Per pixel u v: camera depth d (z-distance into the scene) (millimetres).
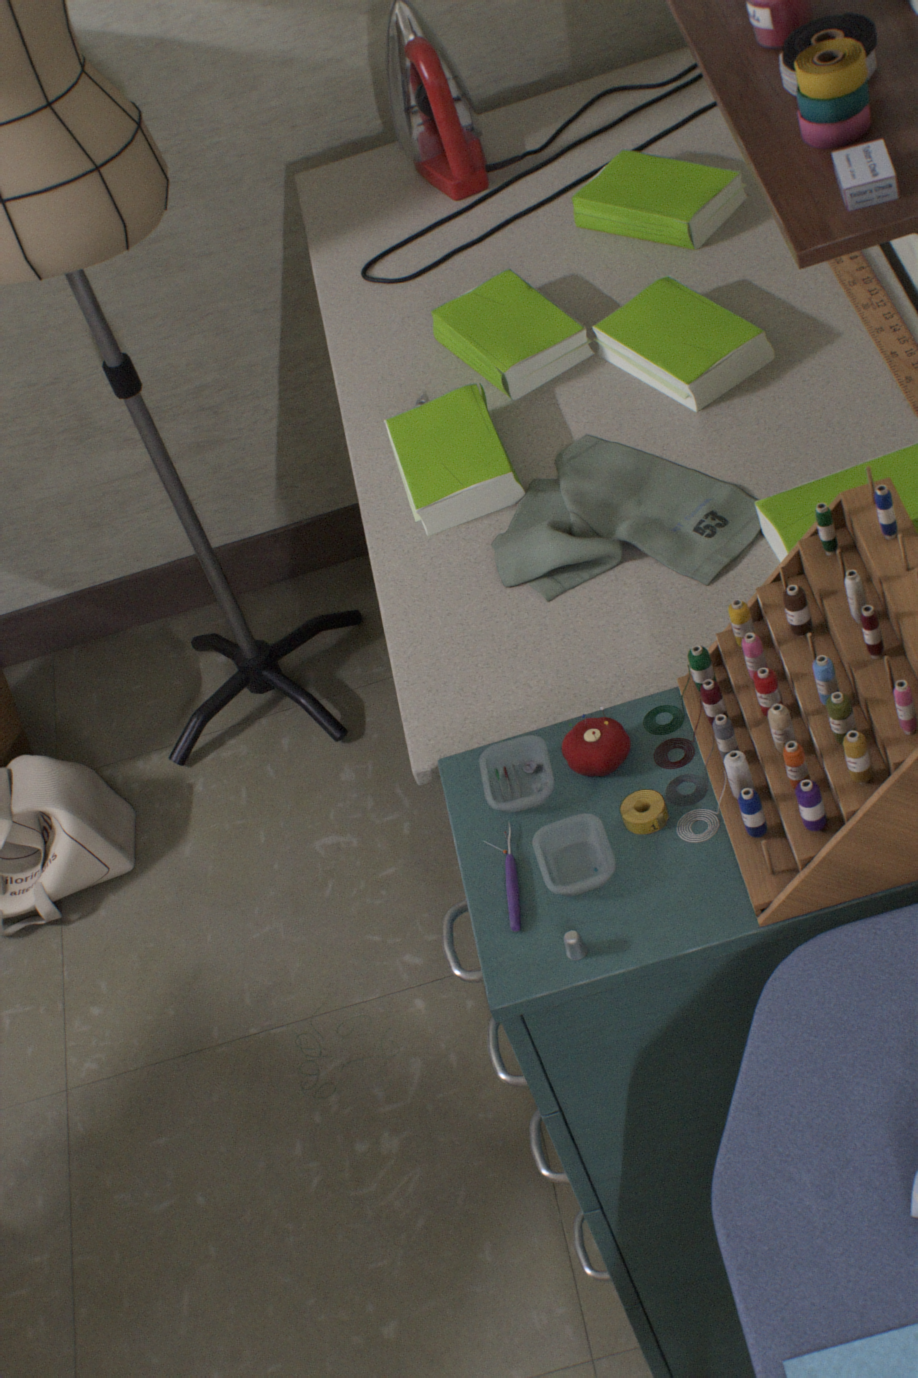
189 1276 2821
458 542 2479
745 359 2532
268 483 3612
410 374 2725
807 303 2613
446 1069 2940
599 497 2447
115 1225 2907
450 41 3161
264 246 3331
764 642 2114
